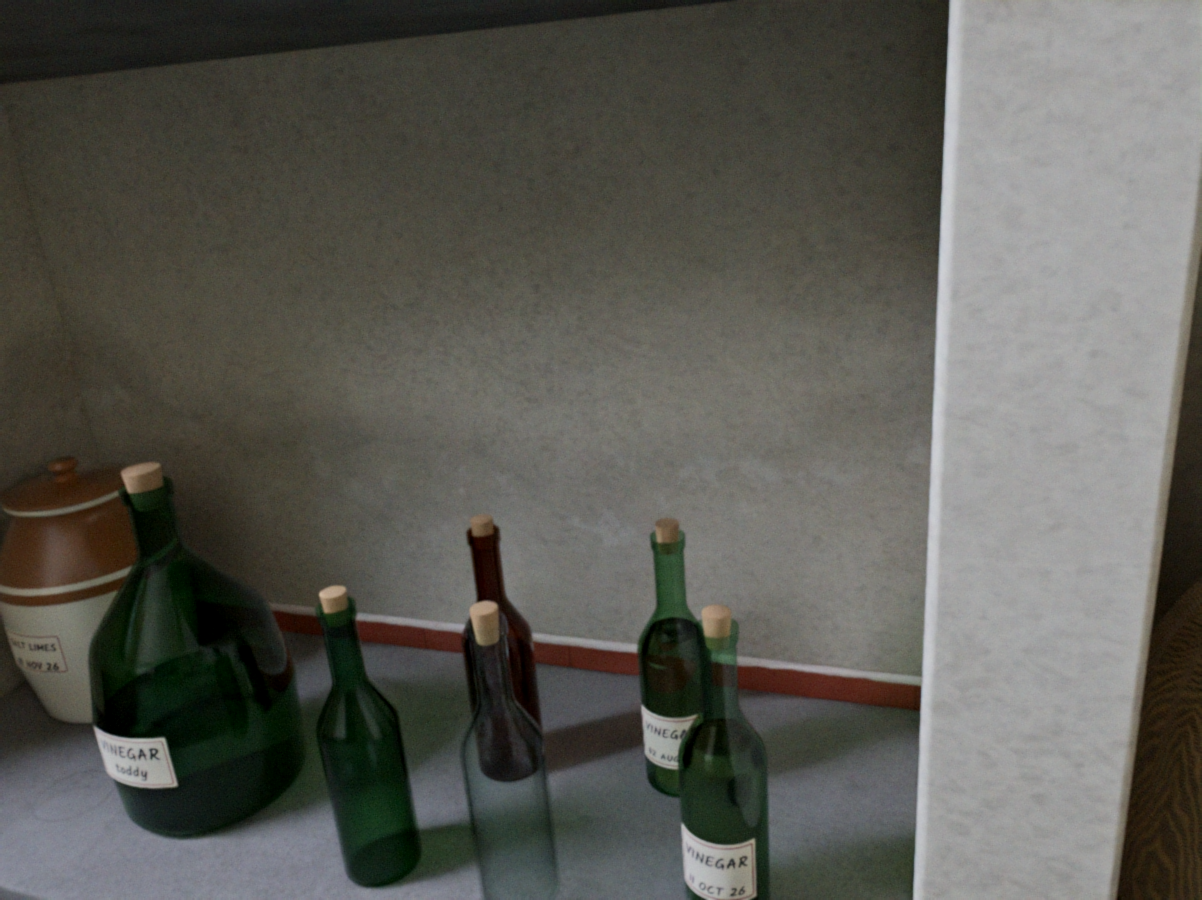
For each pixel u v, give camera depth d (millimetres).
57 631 1078
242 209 1124
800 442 998
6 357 1201
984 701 477
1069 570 441
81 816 981
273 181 1097
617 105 942
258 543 1297
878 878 826
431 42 981
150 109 1118
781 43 875
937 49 836
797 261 936
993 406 427
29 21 641
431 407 1132
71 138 1169
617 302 1011
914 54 843
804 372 972
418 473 1171
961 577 459
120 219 1187
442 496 1171
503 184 1008
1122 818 476
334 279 1115
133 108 1125
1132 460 416
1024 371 418
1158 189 379
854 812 903
